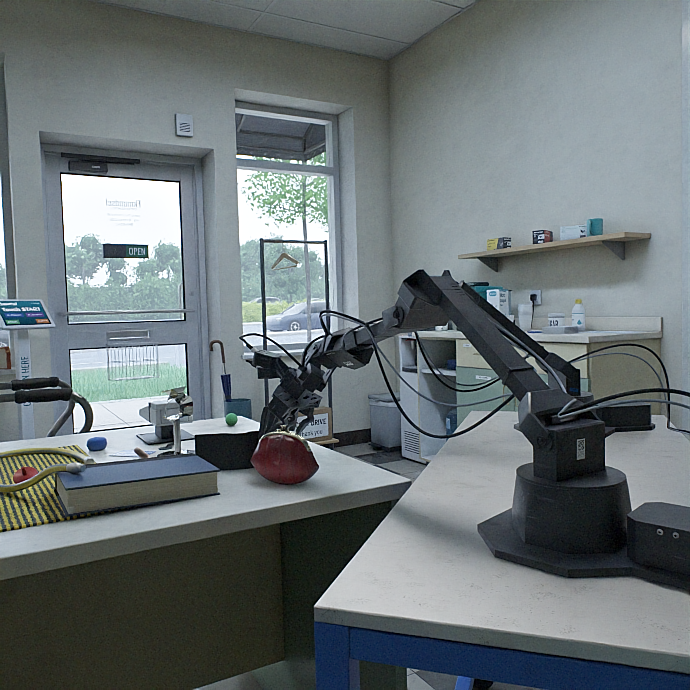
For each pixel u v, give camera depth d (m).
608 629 0.547
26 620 1.315
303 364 1.179
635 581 0.640
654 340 3.047
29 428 3.552
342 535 1.306
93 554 0.868
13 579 1.301
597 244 3.339
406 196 4.848
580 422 0.755
